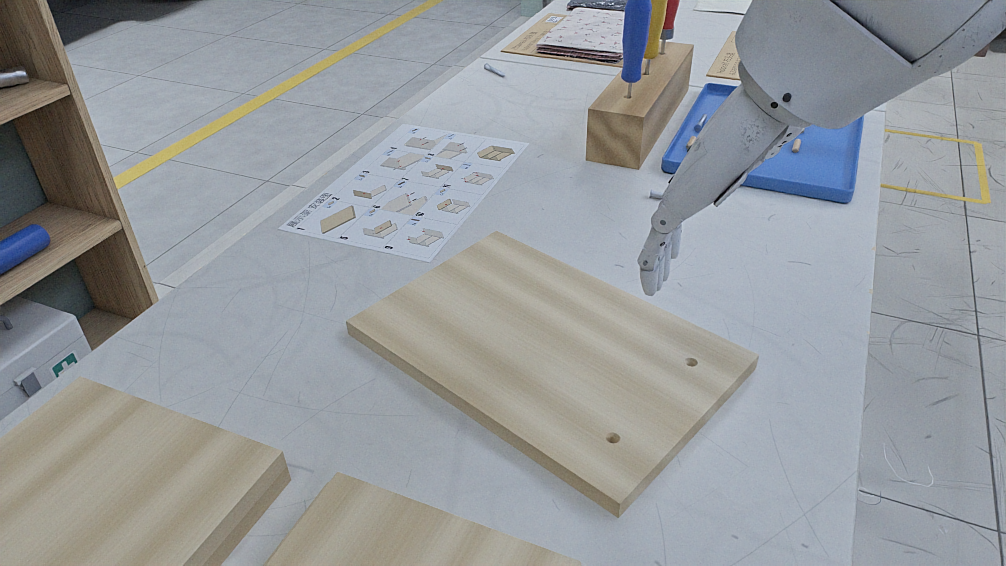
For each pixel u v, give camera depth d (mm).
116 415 559
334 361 649
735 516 512
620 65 1207
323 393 618
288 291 734
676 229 541
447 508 523
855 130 989
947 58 336
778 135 415
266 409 604
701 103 1071
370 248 792
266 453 525
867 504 1419
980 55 3309
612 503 509
